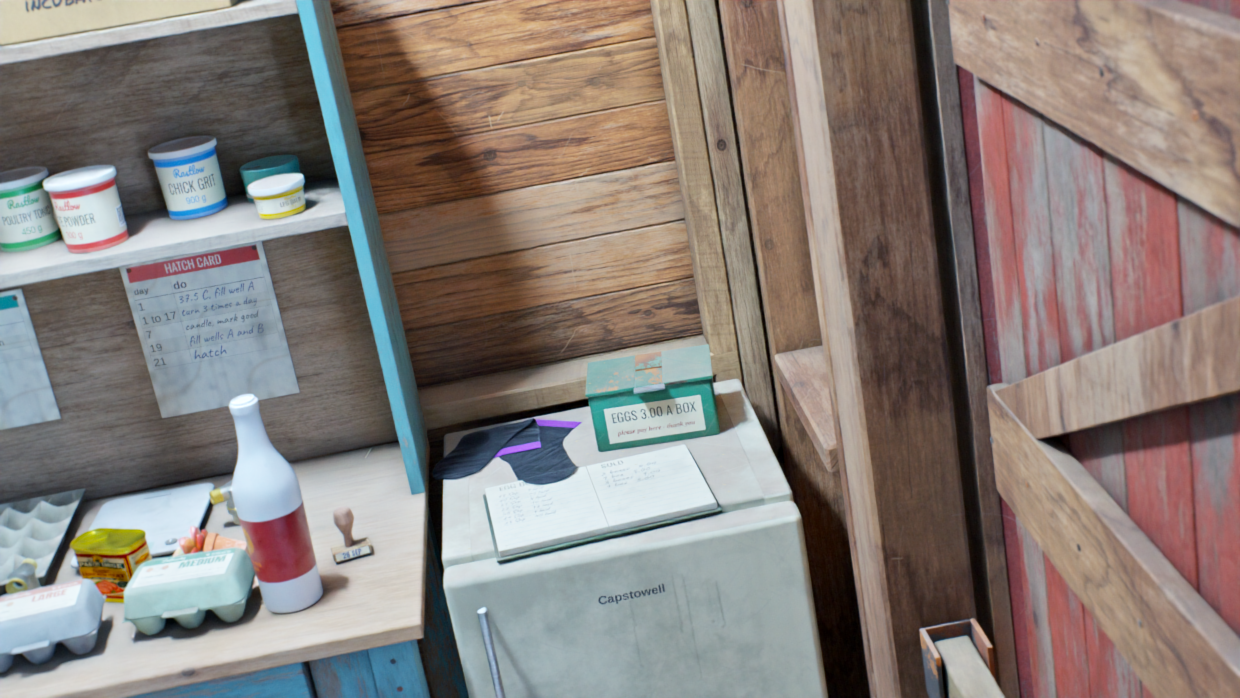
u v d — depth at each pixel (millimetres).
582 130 2578
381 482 2453
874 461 1927
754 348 2631
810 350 2567
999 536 1977
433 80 2528
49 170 2403
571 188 2605
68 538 2445
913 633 2007
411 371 2539
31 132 2383
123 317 2485
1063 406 1560
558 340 2684
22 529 2428
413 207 2589
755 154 2474
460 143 2563
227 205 2392
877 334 1876
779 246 2524
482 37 2517
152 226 2343
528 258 2635
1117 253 1400
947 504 1956
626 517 2177
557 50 2535
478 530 2247
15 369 2490
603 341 2693
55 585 2132
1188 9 1137
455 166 2574
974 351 1896
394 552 2224
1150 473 1424
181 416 2545
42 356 2491
